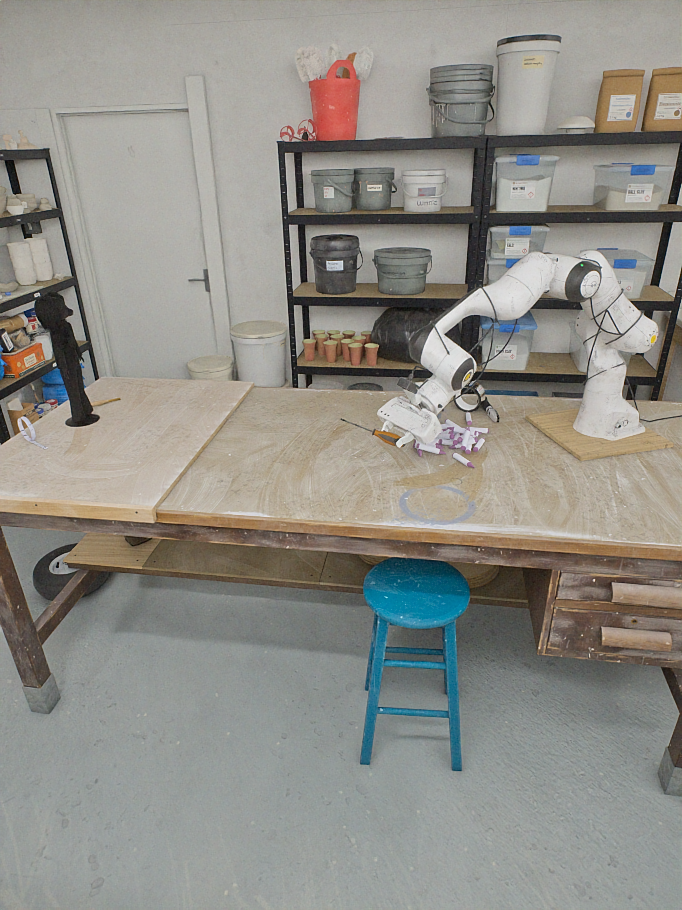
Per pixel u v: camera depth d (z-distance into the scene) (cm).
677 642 153.8
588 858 164.2
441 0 307.8
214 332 418.0
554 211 308.2
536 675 220.9
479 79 289.1
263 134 349.9
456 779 185.5
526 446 188.0
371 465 179.2
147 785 186.1
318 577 218.7
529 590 180.0
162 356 432.9
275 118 345.0
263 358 370.9
